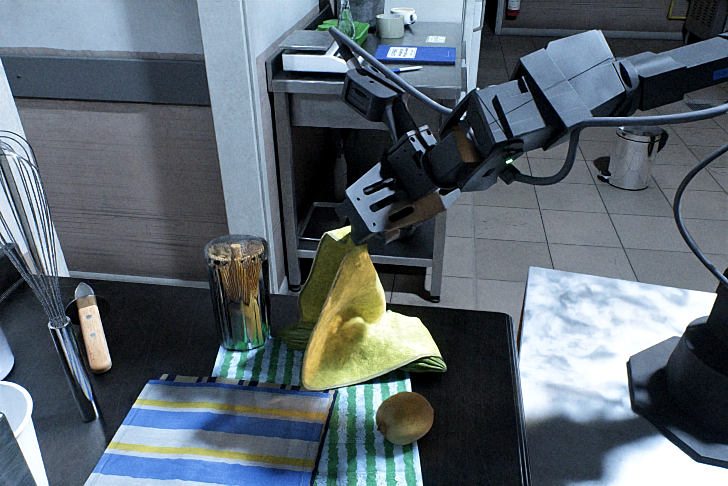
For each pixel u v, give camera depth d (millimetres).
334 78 1928
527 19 6242
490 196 3092
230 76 1744
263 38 1864
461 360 679
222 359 675
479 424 599
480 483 540
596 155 3552
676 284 2416
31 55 1909
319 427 588
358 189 489
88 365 673
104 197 2173
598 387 727
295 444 570
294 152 2356
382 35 2419
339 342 649
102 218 2224
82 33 1861
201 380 647
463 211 2952
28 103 2015
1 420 315
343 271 601
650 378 728
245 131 1829
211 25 1674
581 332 816
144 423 598
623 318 842
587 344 795
